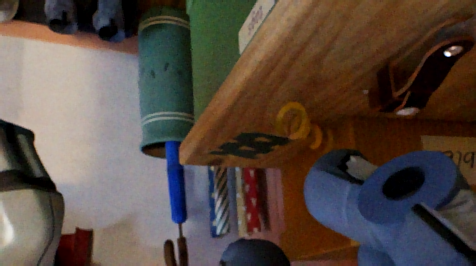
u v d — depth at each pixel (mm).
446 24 279
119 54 1642
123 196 1513
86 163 1500
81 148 1507
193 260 1539
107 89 1592
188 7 575
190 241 1552
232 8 412
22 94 1490
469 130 460
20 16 1521
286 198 556
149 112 1429
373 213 73
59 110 1516
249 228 1447
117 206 1498
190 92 1467
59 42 1567
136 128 1591
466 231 62
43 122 1488
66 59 1570
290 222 543
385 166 80
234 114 401
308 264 1201
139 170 1555
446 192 67
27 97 1493
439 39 277
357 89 369
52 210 312
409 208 69
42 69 1533
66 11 1299
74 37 1590
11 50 1516
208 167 1573
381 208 72
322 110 407
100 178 1502
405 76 341
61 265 1387
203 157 517
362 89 349
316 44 298
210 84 472
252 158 530
